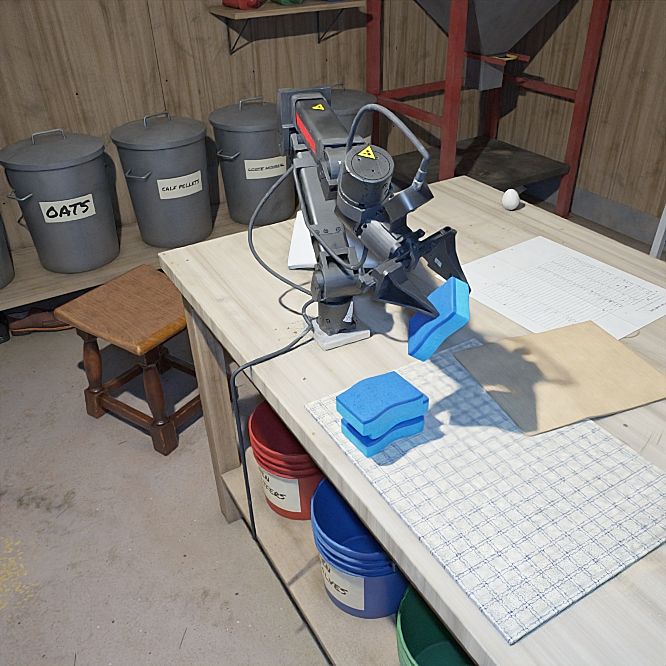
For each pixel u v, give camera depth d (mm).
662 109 2982
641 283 1247
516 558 727
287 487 1521
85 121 2743
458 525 767
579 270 1297
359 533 1524
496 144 3718
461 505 792
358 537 1526
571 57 3318
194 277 1316
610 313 1159
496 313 1169
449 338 1107
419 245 827
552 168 3358
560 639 652
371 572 1264
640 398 954
